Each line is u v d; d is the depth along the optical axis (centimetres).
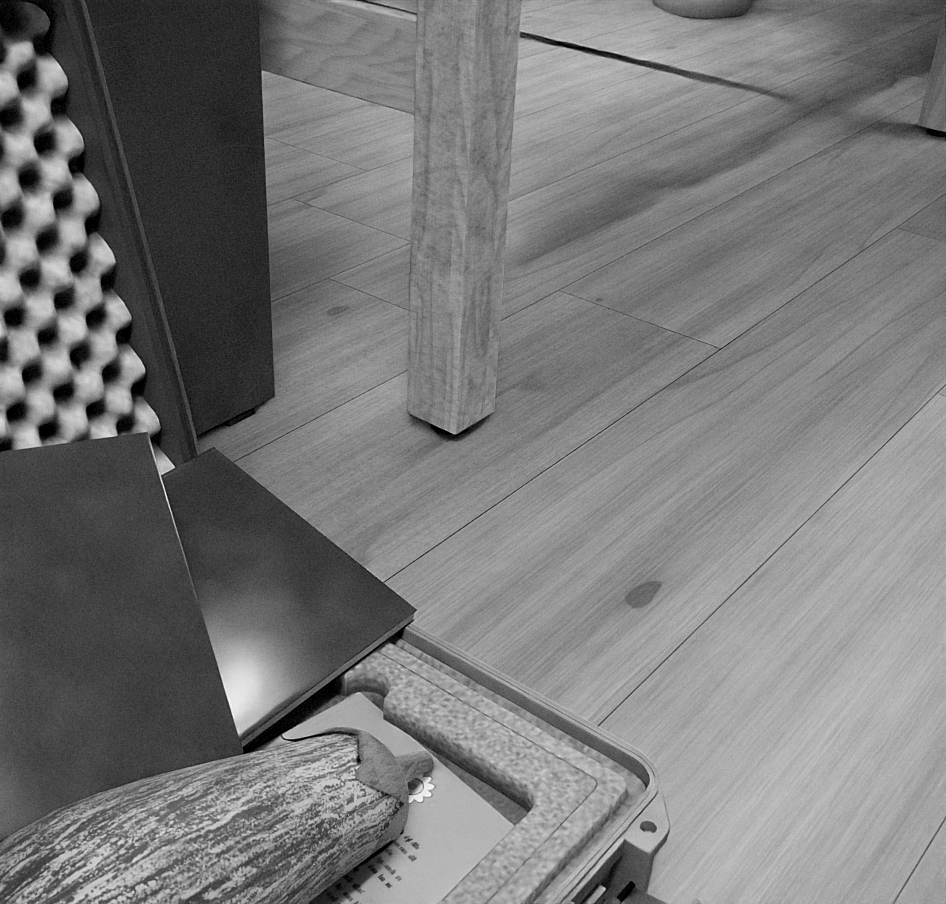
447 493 97.0
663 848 68.5
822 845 69.2
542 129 176.1
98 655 58.9
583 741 63.6
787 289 133.2
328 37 95.7
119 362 73.0
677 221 148.5
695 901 55.6
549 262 136.2
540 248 139.5
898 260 141.5
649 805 59.4
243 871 48.8
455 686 66.0
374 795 55.2
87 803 49.5
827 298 131.7
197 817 49.2
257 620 66.5
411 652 68.9
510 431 105.4
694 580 89.1
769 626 85.1
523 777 60.7
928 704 79.3
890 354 121.2
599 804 59.5
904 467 103.5
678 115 185.0
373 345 117.6
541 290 129.9
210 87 89.2
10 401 67.5
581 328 122.8
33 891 45.5
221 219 94.7
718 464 102.5
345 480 97.9
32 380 69.4
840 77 207.8
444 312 97.3
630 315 125.8
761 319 126.5
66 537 61.4
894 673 81.6
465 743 62.4
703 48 219.9
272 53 100.2
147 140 86.5
